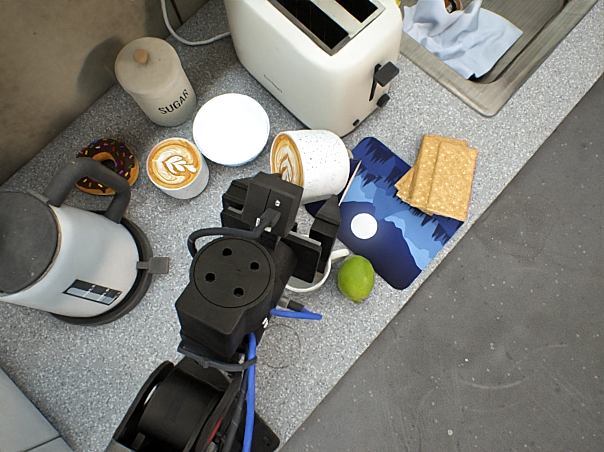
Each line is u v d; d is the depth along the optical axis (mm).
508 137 743
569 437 1483
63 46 638
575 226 1644
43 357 664
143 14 711
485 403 1507
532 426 1491
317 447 1476
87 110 754
